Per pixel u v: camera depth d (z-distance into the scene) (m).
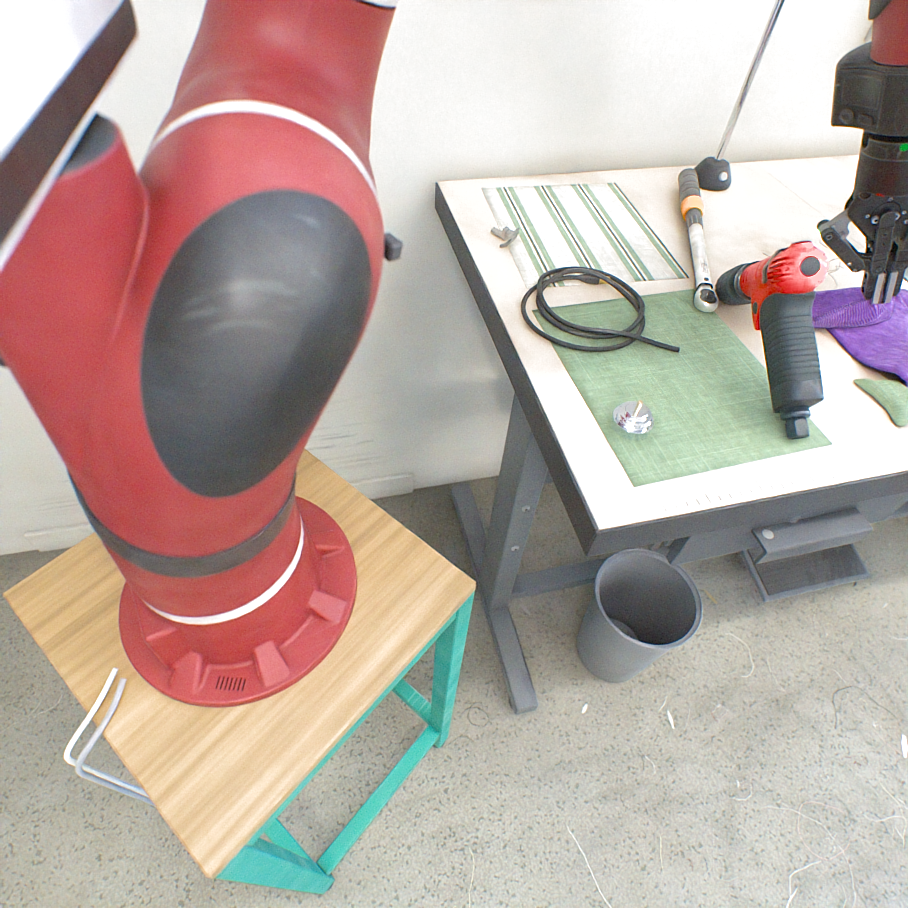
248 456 0.268
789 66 0.796
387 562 0.543
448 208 0.749
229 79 0.296
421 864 0.903
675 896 0.887
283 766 0.428
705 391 0.539
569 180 0.814
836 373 0.564
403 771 0.873
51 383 0.258
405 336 1.017
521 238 0.704
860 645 1.163
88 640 0.483
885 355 0.566
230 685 0.455
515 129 0.780
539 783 0.984
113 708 0.443
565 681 1.099
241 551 0.340
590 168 0.848
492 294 0.627
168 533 0.301
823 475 0.478
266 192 0.243
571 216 0.745
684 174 0.783
